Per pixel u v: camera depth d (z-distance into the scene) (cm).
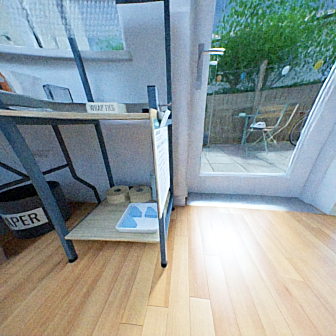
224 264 65.2
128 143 93.1
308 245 76.1
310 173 107.1
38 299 57.7
